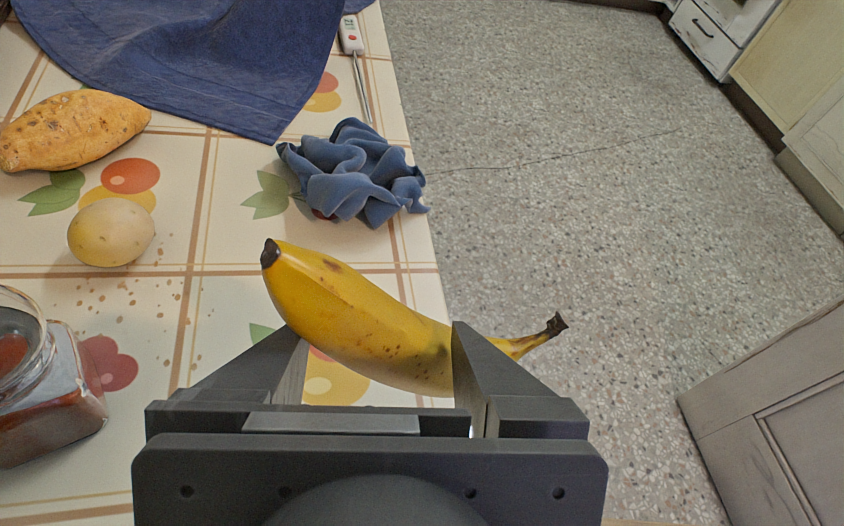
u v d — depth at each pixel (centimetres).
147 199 39.2
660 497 111.2
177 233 37.9
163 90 46.6
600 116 205.2
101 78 45.6
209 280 36.0
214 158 43.4
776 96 210.1
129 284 34.5
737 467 108.9
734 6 227.5
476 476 10.5
